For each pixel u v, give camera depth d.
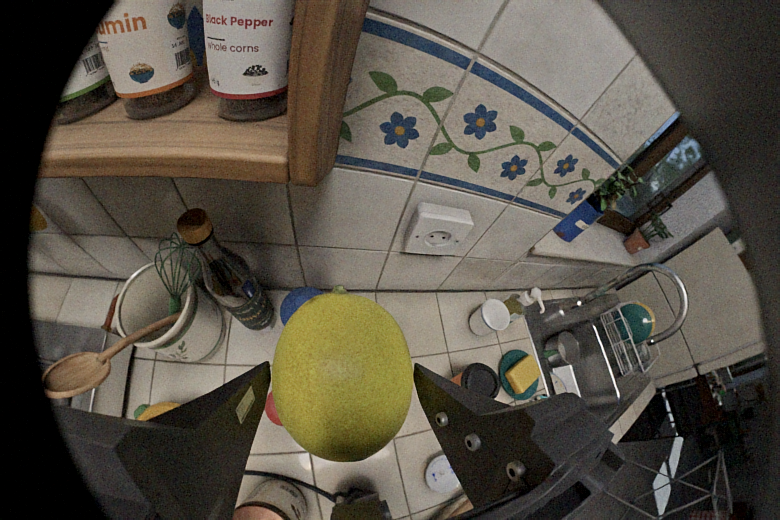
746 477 1.498
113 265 0.160
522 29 0.133
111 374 0.110
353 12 0.064
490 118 0.210
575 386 0.838
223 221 0.214
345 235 0.314
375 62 0.139
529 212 0.370
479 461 0.066
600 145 0.262
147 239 0.170
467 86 0.176
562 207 0.376
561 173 0.301
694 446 2.277
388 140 0.207
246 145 0.073
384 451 0.330
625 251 0.846
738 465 1.780
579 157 0.278
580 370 0.841
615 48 0.146
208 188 0.170
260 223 0.242
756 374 2.027
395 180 0.255
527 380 0.501
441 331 0.520
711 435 2.445
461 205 0.321
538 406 0.057
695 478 1.876
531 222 0.398
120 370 0.129
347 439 0.073
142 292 0.163
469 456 0.071
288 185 0.214
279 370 0.074
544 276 0.667
